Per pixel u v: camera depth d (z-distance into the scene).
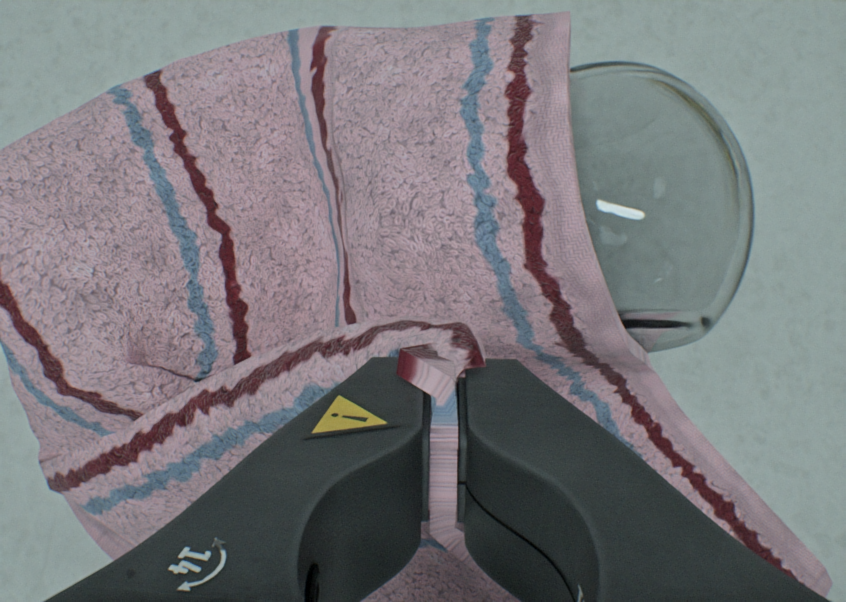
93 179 0.193
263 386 0.166
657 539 0.090
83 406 0.189
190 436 0.180
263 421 0.168
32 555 0.246
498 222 0.174
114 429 0.196
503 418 0.113
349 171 0.193
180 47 0.280
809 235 0.262
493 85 0.180
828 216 0.263
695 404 0.251
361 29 0.210
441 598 0.204
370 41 0.203
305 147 0.216
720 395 0.252
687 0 0.280
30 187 0.185
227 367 0.210
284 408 0.163
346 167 0.195
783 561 0.237
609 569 0.086
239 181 0.213
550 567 0.105
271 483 0.099
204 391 0.178
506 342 0.195
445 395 0.118
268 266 0.212
